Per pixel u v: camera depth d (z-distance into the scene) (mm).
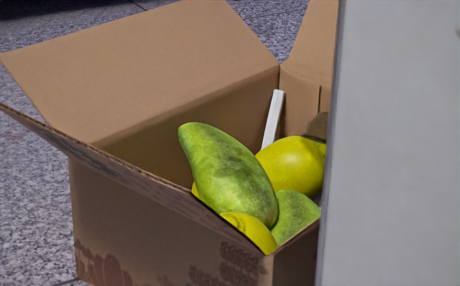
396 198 392
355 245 429
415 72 362
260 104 937
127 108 796
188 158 794
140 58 846
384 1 370
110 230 730
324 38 920
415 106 366
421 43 355
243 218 672
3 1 1594
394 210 395
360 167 411
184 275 678
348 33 397
